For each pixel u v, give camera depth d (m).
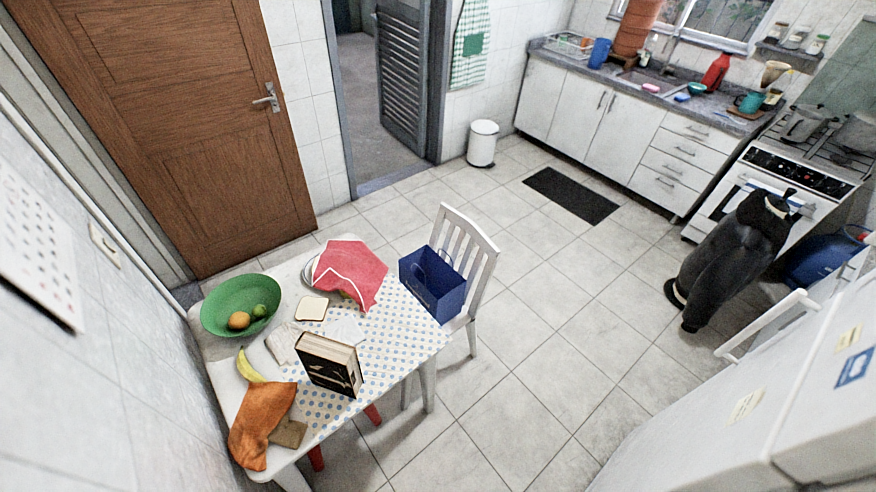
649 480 0.936
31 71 1.286
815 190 1.962
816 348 0.731
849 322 0.685
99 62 1.364
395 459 1.582
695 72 2.647
